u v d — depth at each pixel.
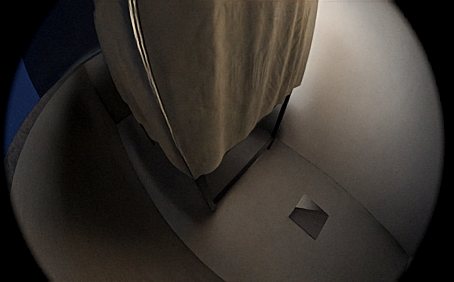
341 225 0.888
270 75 0.439
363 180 0.870
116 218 0.384
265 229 0.997
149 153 1.488
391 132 0.471
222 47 0.198
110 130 1.229
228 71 0.260
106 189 0.462
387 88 0.379
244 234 0.981
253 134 1.650
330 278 0.553
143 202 0.874
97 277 0.094
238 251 0.889
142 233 0.493
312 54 0.740
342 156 1.006
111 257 0.194
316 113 1.031
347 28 0.391
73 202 0.194
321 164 1.278
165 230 0.821
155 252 0.443
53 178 0.147
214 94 0.246
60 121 0.269
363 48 0.391
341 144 0.963
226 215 1.091
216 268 0.794
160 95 0.184
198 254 0.869
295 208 1.071
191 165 0.378
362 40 0.359
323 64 0.724
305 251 0.815
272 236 0.951
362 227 0.788
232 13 0.165
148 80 0.163
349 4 0.242
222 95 0.282
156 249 0.475
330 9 0.380
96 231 0.219
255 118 0.516
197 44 0.158
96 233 0.213
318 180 1.243
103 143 0.779
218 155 0.416
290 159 1.424
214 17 0.138
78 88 0.589
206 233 0.990
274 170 1.350
